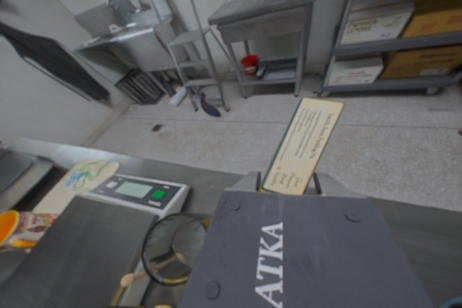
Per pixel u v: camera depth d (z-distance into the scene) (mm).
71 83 1707
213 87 2138
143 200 287
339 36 964
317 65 1632
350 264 61
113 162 436
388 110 1242
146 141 1864
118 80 2170
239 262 70
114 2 1496
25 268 248
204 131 1687
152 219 237
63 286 216
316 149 125
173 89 2153
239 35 1105
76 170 462
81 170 455
